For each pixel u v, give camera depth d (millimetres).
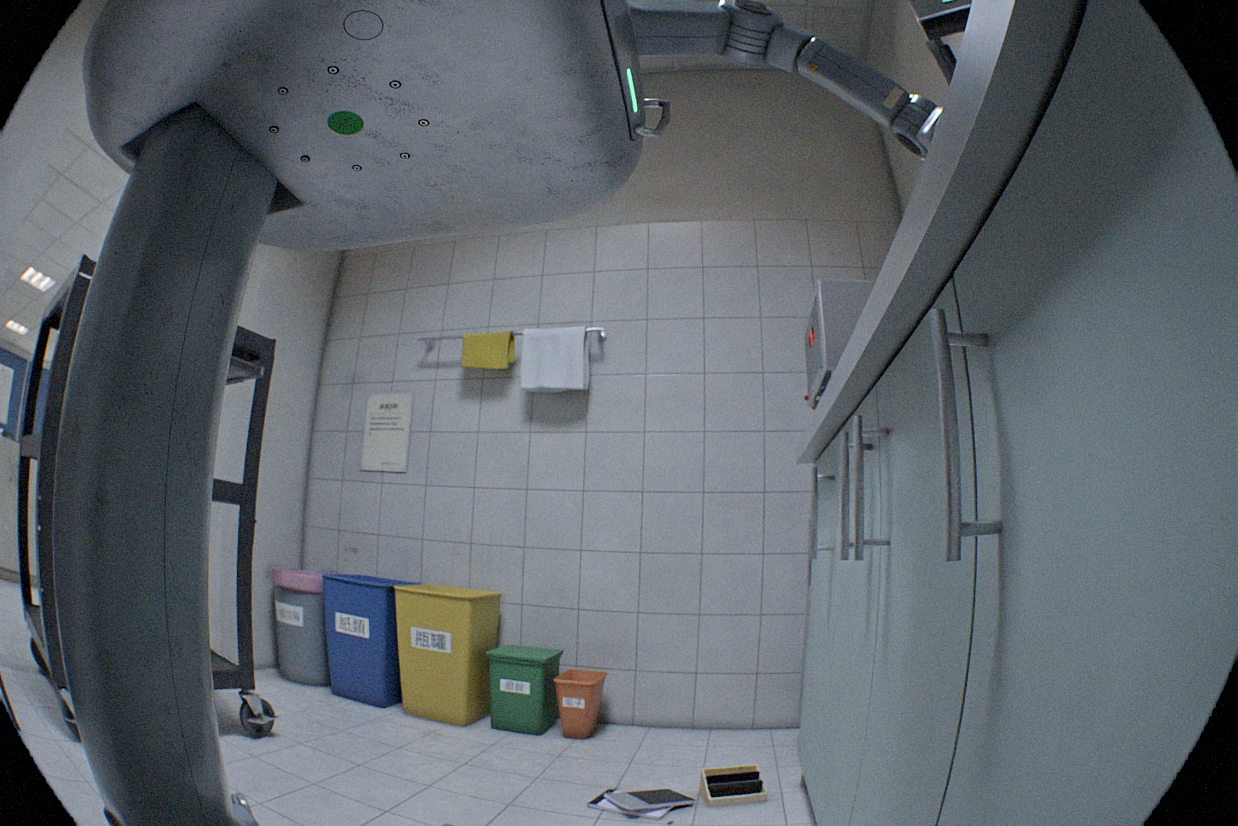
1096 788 130
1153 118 109
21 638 866
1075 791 149
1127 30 93
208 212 357
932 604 454
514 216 526
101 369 277
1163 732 93
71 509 252
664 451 2027
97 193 2719
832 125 2181
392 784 1104
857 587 793
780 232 2119
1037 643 246
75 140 2027
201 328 367
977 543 365
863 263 2028
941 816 313
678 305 2132
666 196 2244
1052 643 228
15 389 1712
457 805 1053
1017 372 304
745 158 2219
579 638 1939
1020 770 219
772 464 1944
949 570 421
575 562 2002
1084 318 214
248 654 1197
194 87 284
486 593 1989
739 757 1466
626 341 2140
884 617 621
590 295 2209
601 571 1978
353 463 2260
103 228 3210
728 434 1996
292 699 1591
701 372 2061
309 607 1868
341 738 1344
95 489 264
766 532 1899
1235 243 72
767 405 1991
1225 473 95
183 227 333
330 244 566
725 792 1150
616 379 2116
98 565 256
